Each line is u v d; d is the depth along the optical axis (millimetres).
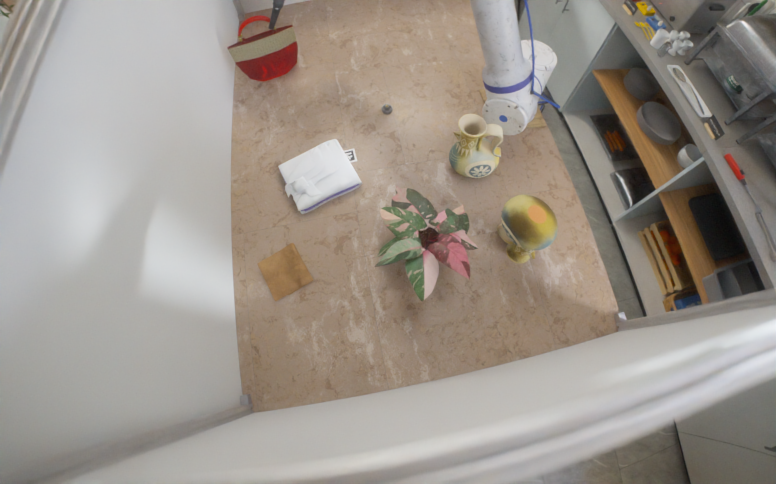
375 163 1230
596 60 1666
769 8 1155
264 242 1129
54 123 424
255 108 1313
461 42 1450
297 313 1055
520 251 1060
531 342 1034
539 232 905
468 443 218
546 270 1110
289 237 1135
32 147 383
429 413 500
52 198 413
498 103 1005
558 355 860
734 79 1138
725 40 1052
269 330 1036
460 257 900
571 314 1063
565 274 1106
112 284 529
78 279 449
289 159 1233
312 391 981
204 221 947
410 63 1397
